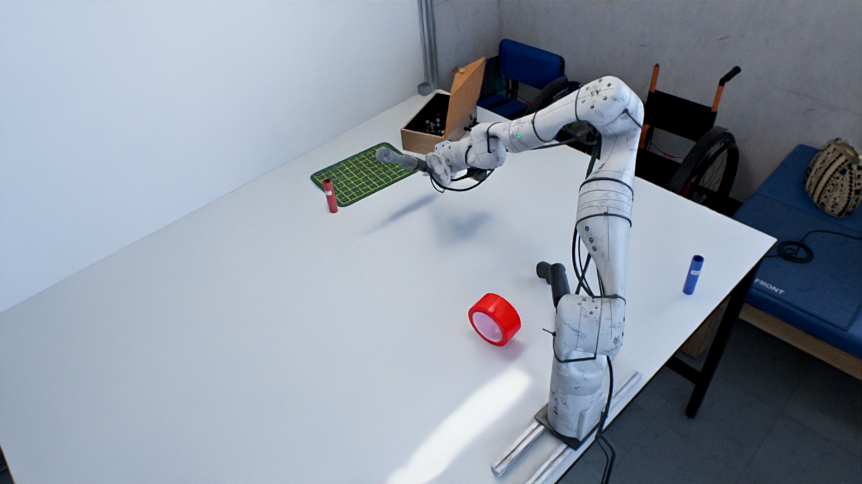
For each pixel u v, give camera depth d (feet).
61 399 4.319
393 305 4.725
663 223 5.168
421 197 5.730
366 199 5.780
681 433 6.614
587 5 9.033
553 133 3.851
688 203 5.335
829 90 7.237
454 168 4.752
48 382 4.445
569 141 4.250
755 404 6.798
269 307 4.823
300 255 5.258
